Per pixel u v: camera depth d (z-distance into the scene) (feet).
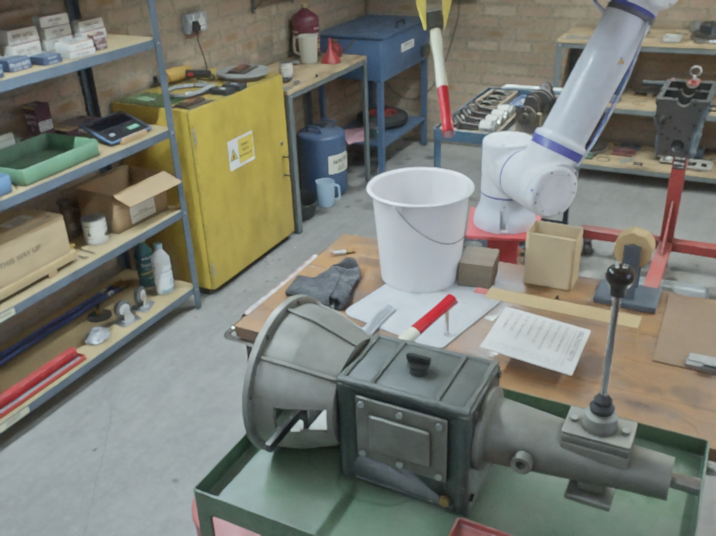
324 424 4.858
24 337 10.222
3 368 9.578
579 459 3.823
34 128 9.576
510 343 5.494
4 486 8.248
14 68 8.119
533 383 5.366
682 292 11.377
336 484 4.443
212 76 12.342
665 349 5.666
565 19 15.770
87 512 7.849
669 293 6.423
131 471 8.367
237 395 9.524
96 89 10.832
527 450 3.911
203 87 11.617
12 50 8.629
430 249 6.329
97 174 11.123
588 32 15.037
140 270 11.219
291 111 12.808
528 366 5.553
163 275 10.973
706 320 6.004
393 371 4.220
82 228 9.774
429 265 6.411
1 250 8.370
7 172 8.402
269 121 12.247
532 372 5.484
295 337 4.326
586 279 6.696
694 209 14.110
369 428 4.178
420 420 4.012
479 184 15.690
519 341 5.521
